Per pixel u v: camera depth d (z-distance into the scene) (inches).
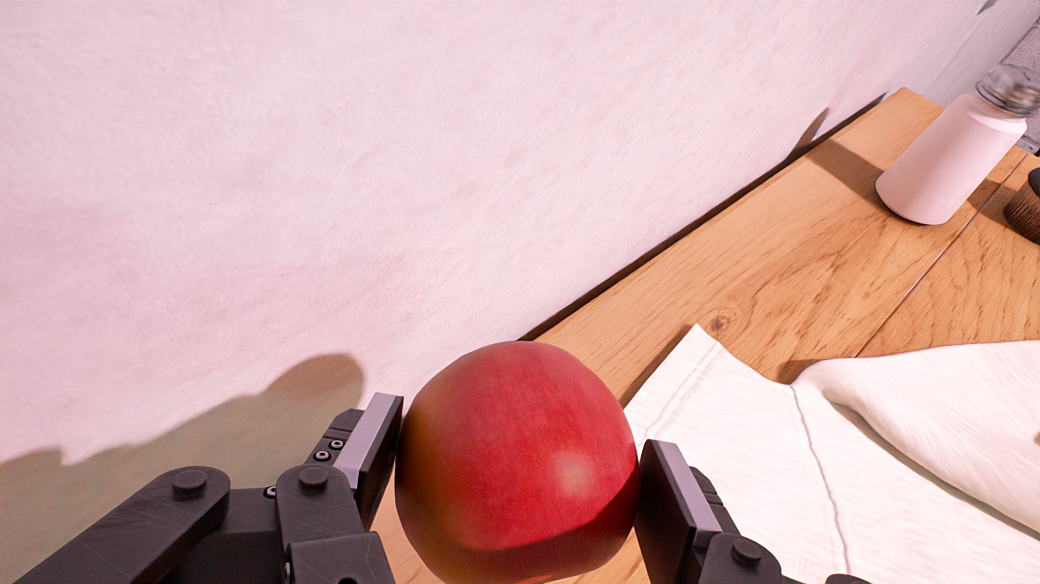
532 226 9.79
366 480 4.32
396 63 5.53
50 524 6.46
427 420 5.27
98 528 3.27
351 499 3.89
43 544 6.60
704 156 13.56
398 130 6.13
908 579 10.22
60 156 4.05
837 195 17.83
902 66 22.82
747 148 15.57
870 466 11.61
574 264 12.36
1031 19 46.28
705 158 13.71
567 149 8.88
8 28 3.41
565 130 8.47
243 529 3.73
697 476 5.41
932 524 10.99
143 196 4.66
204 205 5.10
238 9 4.22
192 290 5.64
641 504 5.55
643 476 5.64
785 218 16.66
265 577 3.84
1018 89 14.44
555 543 4.74
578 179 9.82
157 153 4.51
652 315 13.46
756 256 15.39
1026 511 10.78
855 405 12.08
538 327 13.45
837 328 14.18
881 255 16.29
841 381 12.15
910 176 16.76
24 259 4.35
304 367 7.86
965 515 11.20
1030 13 42.70
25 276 4.44
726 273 14.78
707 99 11.40
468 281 9.51
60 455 5.89
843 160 19.18
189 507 3.55
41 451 5.68
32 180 4.03
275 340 7.04
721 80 11.26
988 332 14.98
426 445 5.12
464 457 4.85
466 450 4.86
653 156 11.43
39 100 3.75
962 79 40.87
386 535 9.46
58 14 3.53
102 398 5.77
